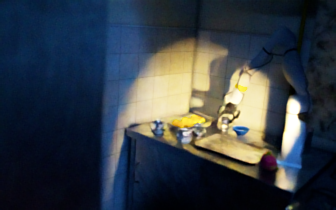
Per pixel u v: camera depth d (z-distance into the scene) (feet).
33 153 2.340
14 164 2.250
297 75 5.619
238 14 7.215
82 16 2.412
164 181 6.434
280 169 5.383
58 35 2.300
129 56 6.499
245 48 7.187
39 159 2.386
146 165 6.707
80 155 2.657
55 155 2.480
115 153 6.751
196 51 8.028
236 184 5.469
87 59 2.520
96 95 2.655
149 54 6.907
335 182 5.241
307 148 6.052
